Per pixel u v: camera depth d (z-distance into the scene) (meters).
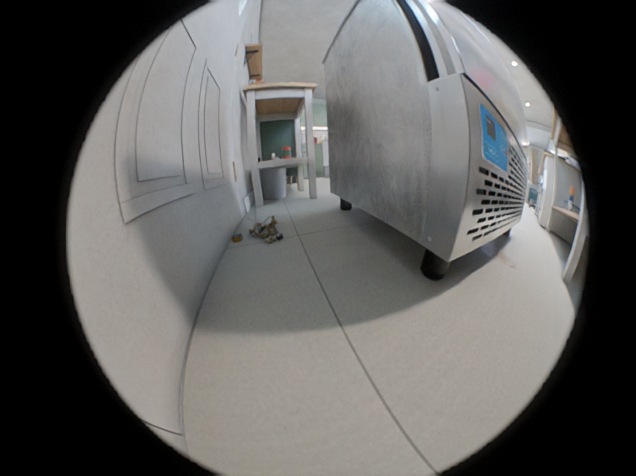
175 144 0.163
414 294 0.243
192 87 0.152
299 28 0.736
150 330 0.077
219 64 0.228
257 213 0.815
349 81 0.334
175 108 0.127
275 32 0.736
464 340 0.136
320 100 3.376
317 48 1.254
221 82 0.306
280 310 0.232
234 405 0.084
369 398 0.104
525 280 0.171
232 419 0.065
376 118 0.284
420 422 0.060
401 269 0.314
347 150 0.482
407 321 0.195
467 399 0.058
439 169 0.175
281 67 1.693
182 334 0.135
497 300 0.170
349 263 0.350
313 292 0.271
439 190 0.185
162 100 0.082
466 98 0.087
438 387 0.092
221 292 0.261
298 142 1.300
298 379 0.130
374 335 0.183
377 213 0.376
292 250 0.417
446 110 0.124
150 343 0.067
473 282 0.235
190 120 0.197
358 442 0.055
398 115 0.218
